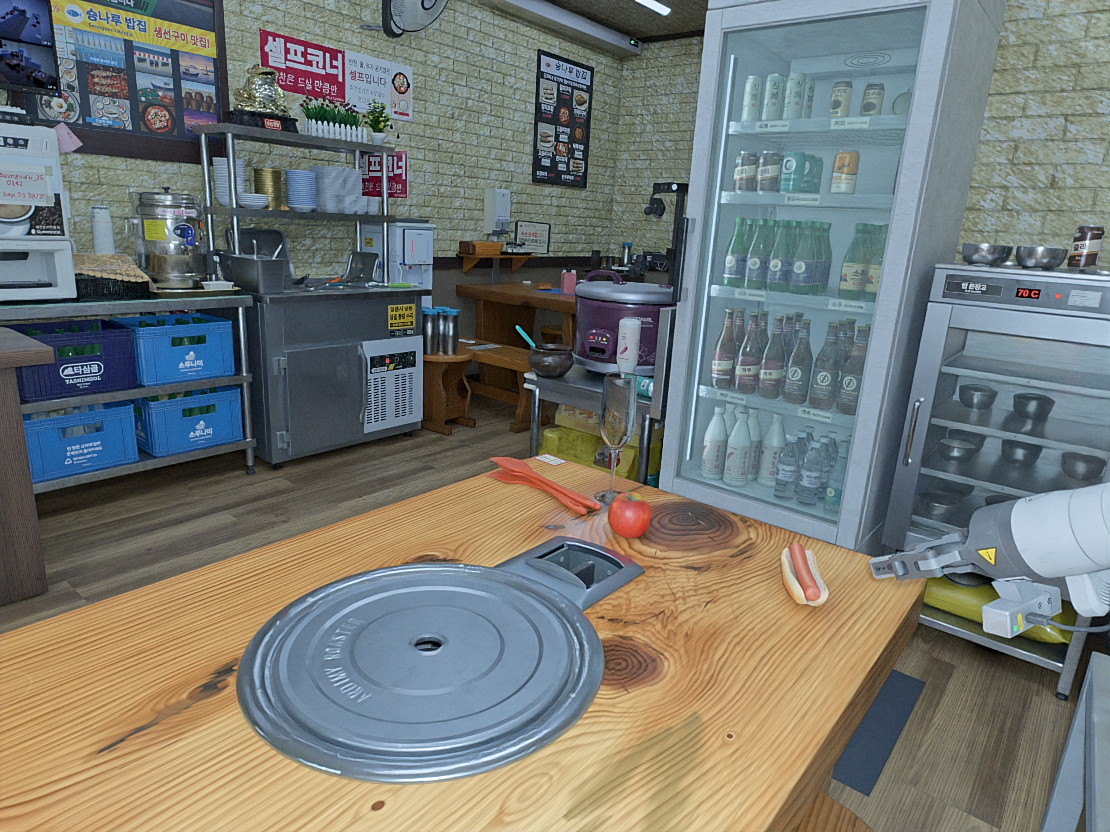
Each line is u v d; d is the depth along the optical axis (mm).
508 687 695
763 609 872
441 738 619
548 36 4885
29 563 2058
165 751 594
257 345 3063
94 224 2787
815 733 660
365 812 545
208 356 2882
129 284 2645
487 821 543
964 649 2103
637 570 945
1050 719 1812
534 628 797
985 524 666
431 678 698
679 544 1038
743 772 607
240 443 3064
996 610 654
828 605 891
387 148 3603
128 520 2628
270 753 598
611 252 5967
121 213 3085
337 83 3736
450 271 4637
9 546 2010
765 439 2336
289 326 3082
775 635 817
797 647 796
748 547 1041
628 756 618
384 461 3403
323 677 694
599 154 5598
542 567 928
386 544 986
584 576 964
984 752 1680
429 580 886
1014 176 2151
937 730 1747
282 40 3464
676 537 1061
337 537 998
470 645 755
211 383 2909
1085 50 1997
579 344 2690
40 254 2497
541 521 1090
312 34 3589
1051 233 2120
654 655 766
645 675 731
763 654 779
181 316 3043
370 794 562
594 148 5533
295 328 3106
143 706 645
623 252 5615
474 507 1128
